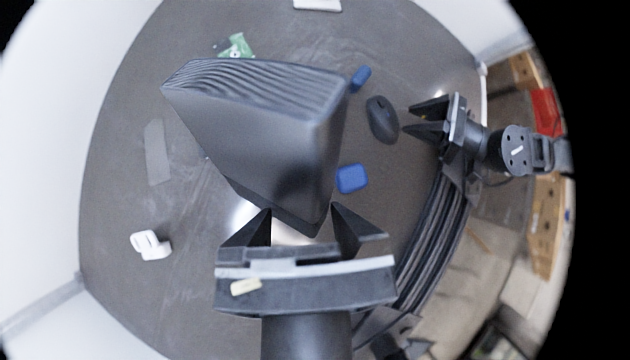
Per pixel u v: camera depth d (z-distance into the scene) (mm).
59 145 265
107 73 322
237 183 205
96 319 391
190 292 397
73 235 402
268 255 96
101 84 323
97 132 372
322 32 305
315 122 63
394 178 333
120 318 447
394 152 327
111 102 359
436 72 286
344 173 318
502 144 90
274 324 87
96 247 416
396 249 349
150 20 320
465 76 269
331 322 81
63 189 324
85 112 316
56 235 319
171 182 369
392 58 298
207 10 312
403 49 290
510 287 893
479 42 172
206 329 409
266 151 101
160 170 367
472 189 271
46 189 254
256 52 323
